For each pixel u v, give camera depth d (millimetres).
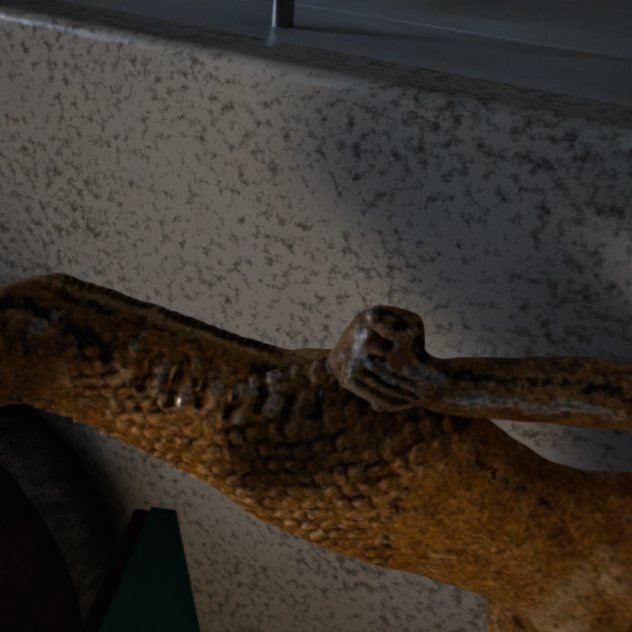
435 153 155
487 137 149
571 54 273
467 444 108
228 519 223
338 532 112
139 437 108
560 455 163
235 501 116
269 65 169
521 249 153
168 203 195
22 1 215
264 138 174
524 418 102
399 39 264
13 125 214
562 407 100
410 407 102
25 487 228
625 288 145
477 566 112
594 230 144
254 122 174
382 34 272
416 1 498
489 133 148
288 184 175
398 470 106
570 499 111
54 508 232
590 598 110
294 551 213
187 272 199
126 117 193
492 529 109
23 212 224
